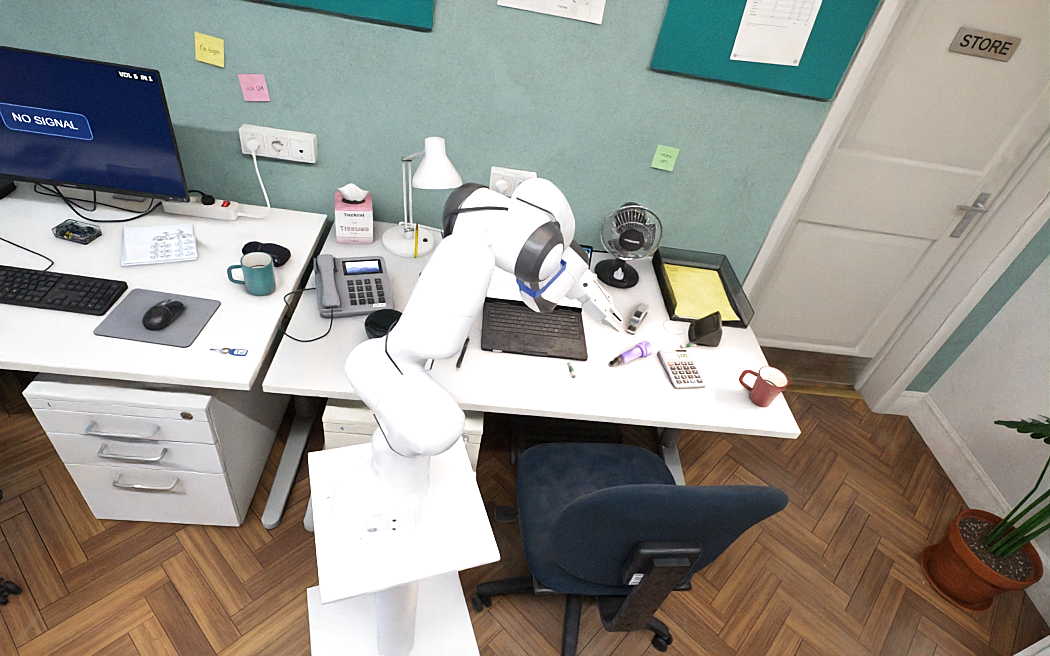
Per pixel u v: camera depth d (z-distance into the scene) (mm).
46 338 1391
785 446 2561
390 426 960
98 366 1356
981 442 2464
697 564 1334
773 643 1888
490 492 2130
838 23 1670
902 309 2632
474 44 1699
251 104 1789
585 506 1080
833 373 2890
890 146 2123
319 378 1443
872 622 2002
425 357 940
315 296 1669
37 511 1803
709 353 1782
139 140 1533
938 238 2387
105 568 1714
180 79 1734
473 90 1784
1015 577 1964
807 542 2203
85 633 1582
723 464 2422
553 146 1910
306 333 1552
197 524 1858
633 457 1737
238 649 1616
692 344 1782
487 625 1778
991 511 2374
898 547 2258
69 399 1438
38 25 1628
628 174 1984
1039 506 2199
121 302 1516
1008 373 2377
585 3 1633
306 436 2120
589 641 1795
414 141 1883
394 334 944
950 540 2064
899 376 2687
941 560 2118
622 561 1264
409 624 1532
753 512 1078
